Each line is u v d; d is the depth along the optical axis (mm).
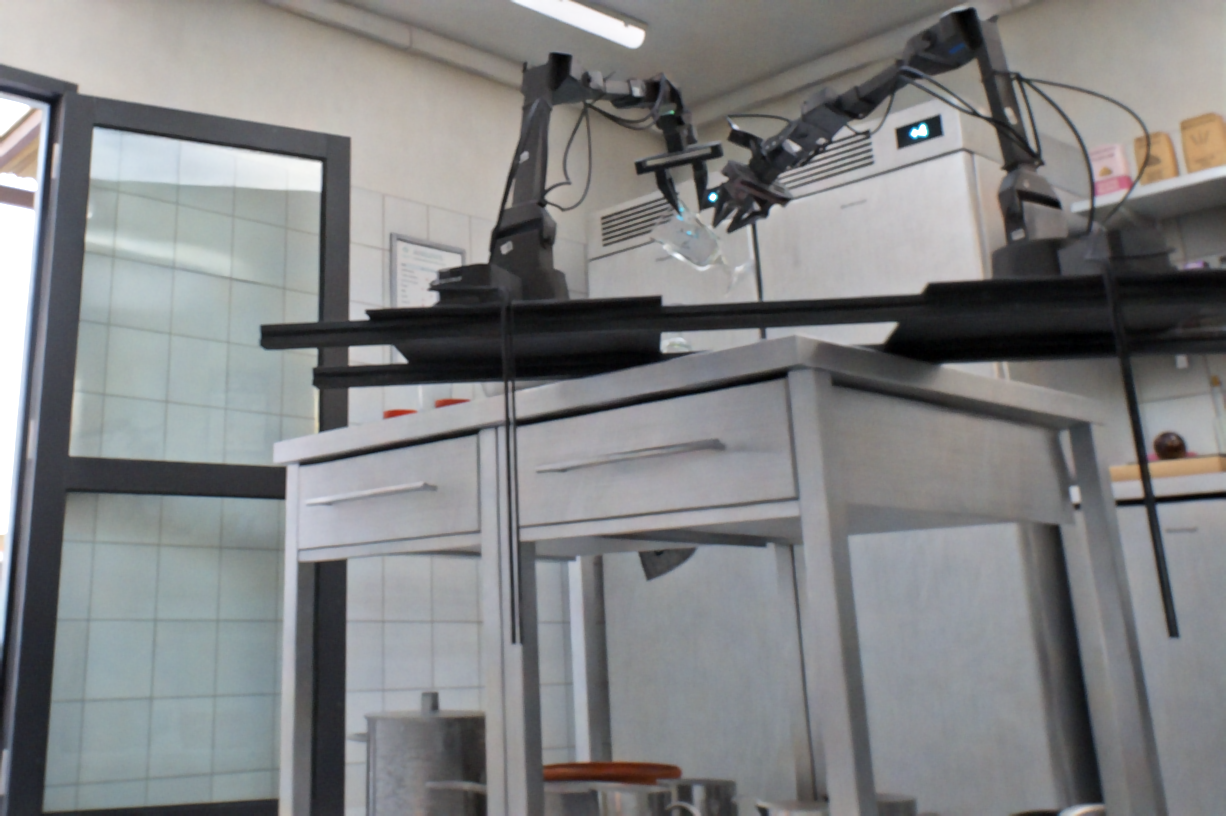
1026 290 1616
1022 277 1593
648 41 4995
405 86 4807
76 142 3835
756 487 1735
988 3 4630
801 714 2472
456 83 4980
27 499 3546
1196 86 4079
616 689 4315
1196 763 3126
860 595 3713
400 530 2280
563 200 5200
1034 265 1724
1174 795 3148
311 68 4544
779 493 1707
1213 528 3195
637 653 4278
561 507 1998
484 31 4902
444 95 4924
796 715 2480
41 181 3872
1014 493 2037
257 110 4351
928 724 3490
